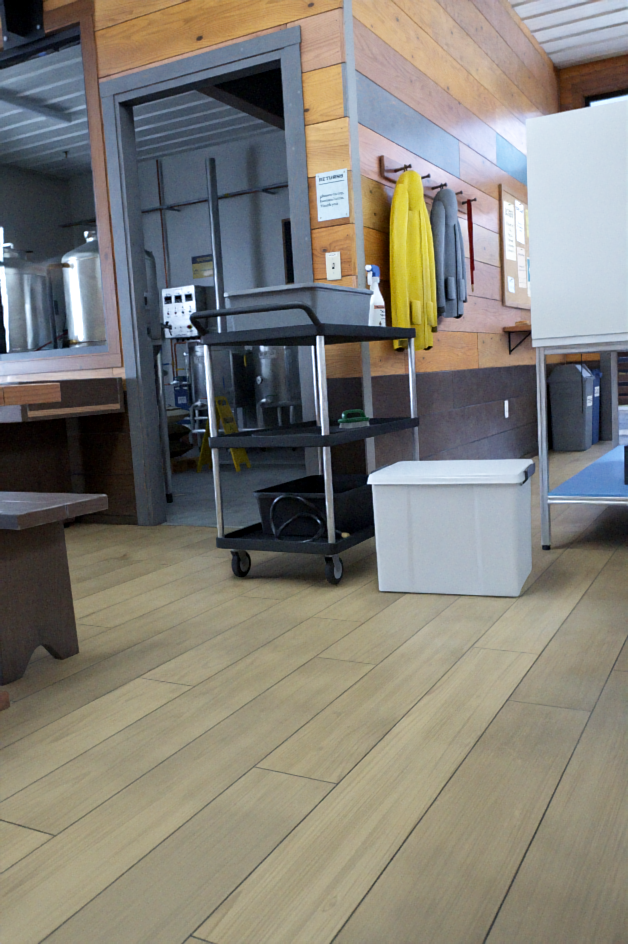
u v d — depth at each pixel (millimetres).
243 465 7025
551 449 6851
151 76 3926
